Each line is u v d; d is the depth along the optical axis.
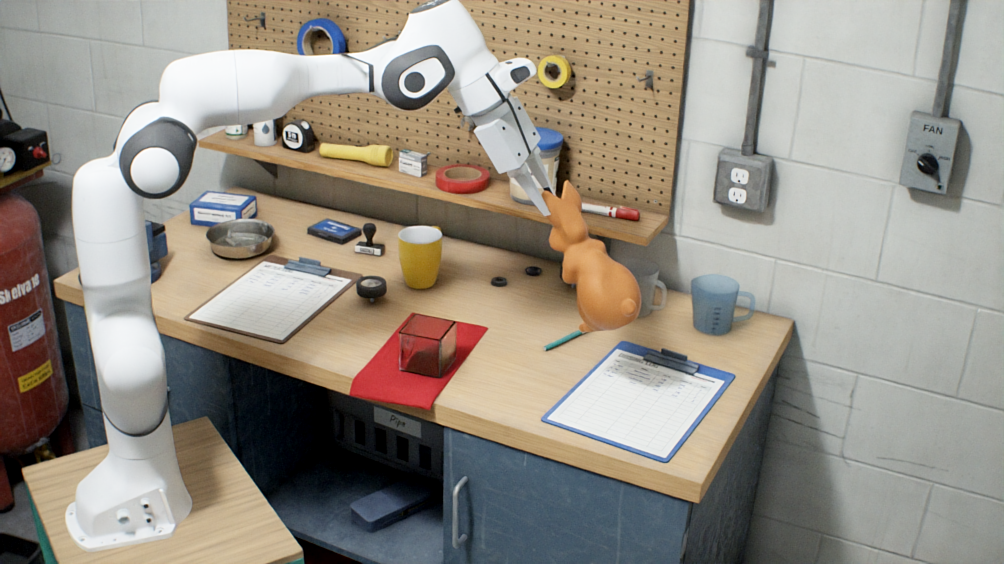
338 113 2.458
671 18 2.030
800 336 2.197
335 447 2.478
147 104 1.615
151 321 1.708
